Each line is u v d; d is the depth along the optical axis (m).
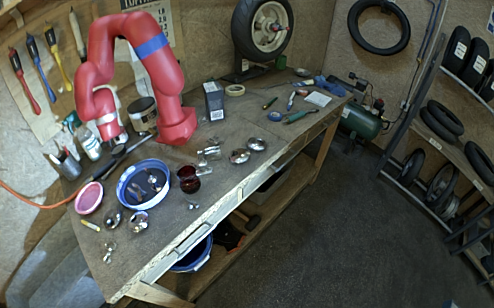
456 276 1.199
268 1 0.545
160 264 0.553
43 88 0.327
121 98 0.646
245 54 0.723
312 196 1.644
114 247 0.456
